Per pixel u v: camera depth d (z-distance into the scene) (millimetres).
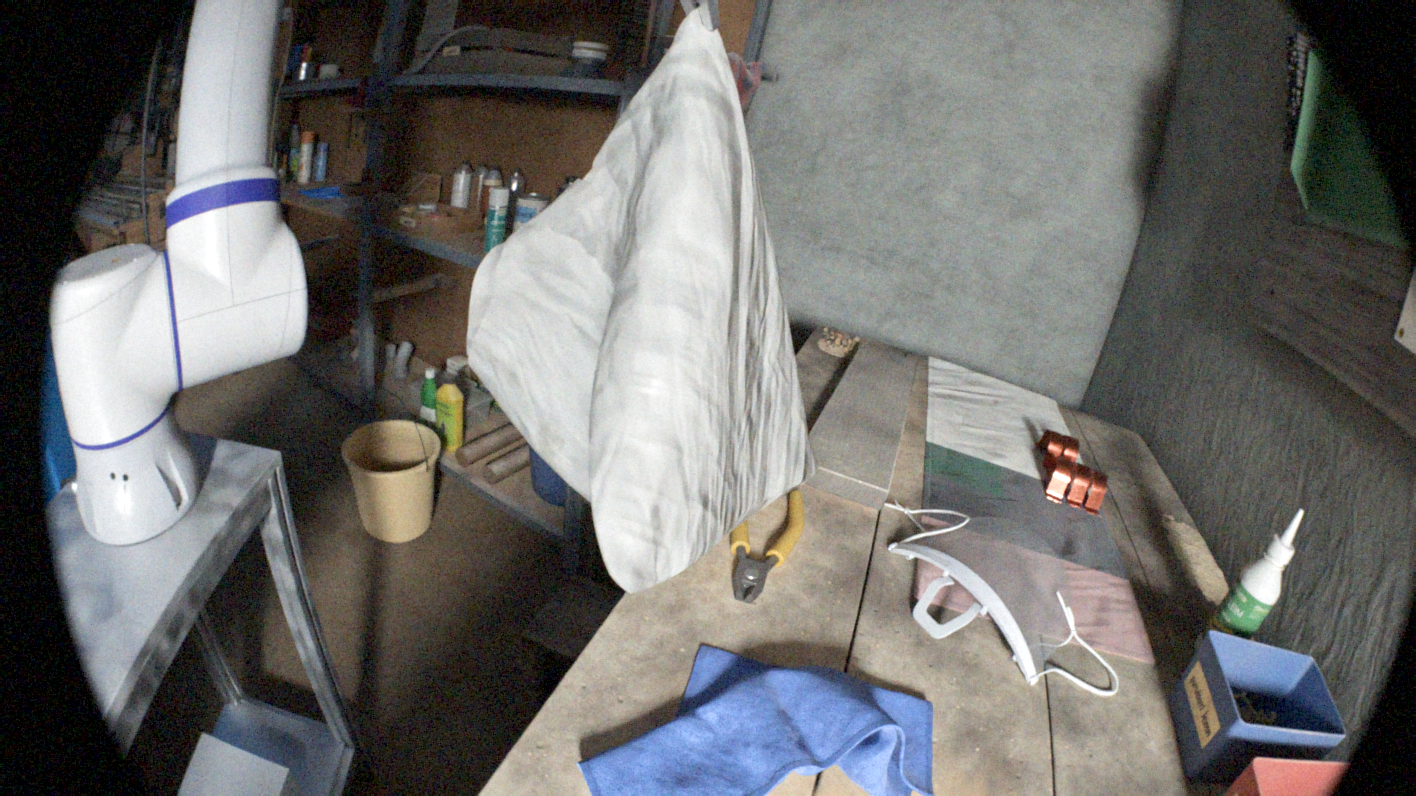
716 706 325
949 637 429
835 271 1524
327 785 770
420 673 1225
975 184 1301
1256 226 640
